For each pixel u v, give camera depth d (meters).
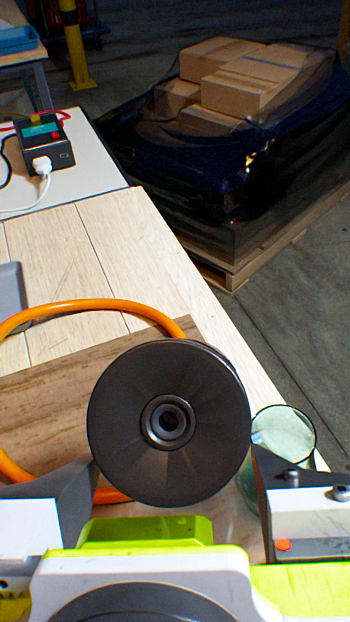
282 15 4.355
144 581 0.103
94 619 0.094
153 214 0.705
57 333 0.540
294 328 1.503
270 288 1.644
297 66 1.555
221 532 0.369
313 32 3.890
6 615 0.117
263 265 1.736
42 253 0.652
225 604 0.104
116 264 0.624
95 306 0.555
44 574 0.104
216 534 0.368
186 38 3.958
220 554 0.106
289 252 1.782
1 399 0.474
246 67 1.575
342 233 1.848
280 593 0.118
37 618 0.108
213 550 0.108
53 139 0.863
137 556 0.108
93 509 0.388
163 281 0.594
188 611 0.097
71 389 0.478
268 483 0.152
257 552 0.356
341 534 0.135
